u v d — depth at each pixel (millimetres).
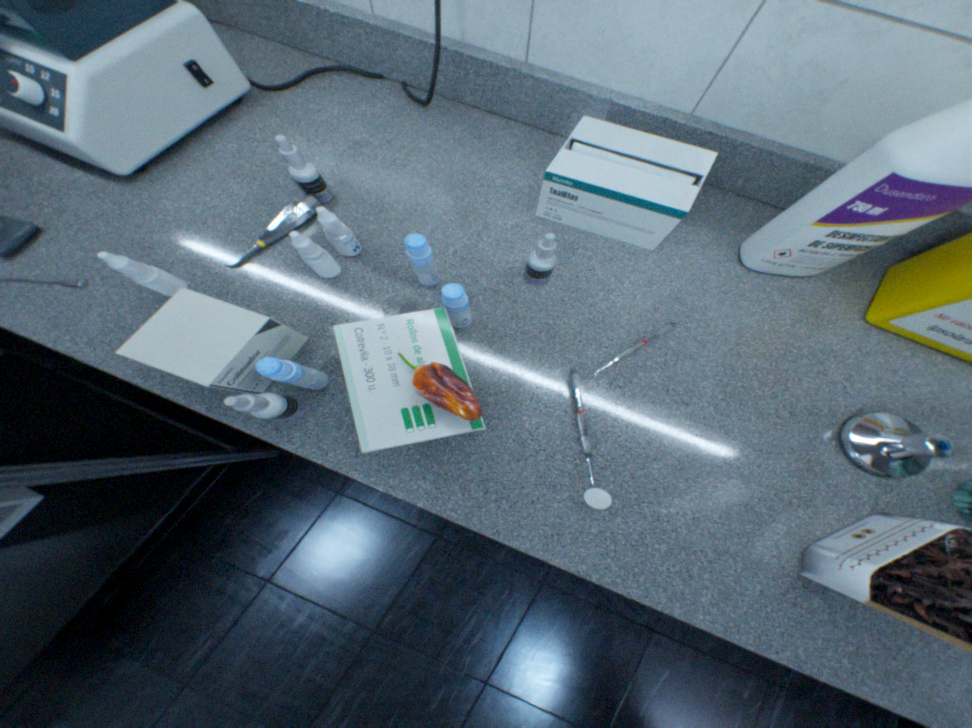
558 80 348
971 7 221
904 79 263
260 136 388
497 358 321
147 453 906
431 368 204
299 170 324
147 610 993
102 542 842
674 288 350
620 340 331
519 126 407
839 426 314
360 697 953
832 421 315
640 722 960
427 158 388
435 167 385
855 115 295
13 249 329
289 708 940
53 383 951
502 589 1043
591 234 366
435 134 399
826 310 349
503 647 999
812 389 324
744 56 286
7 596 803
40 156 369
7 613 793
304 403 297
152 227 348
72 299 322
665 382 320
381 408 219
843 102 290
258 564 1038
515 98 382
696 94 325
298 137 390
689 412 313
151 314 321
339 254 347
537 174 387
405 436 215
